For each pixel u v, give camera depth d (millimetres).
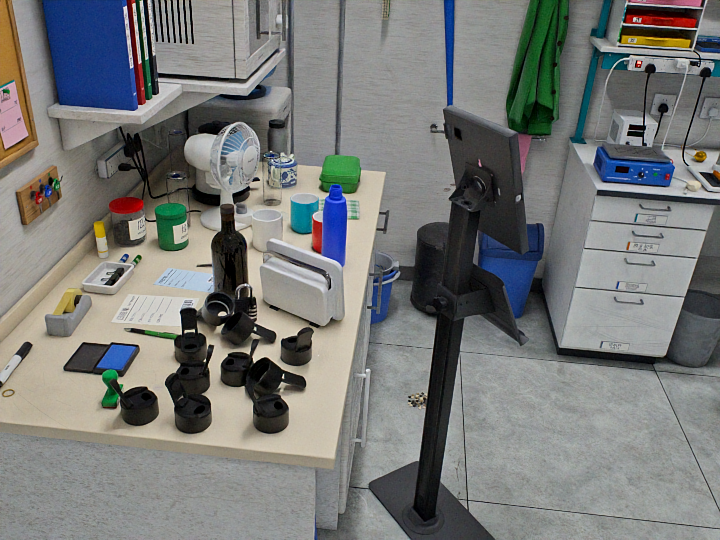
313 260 1496
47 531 1374
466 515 2081
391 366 2728
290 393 1328
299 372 1386
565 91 2827
